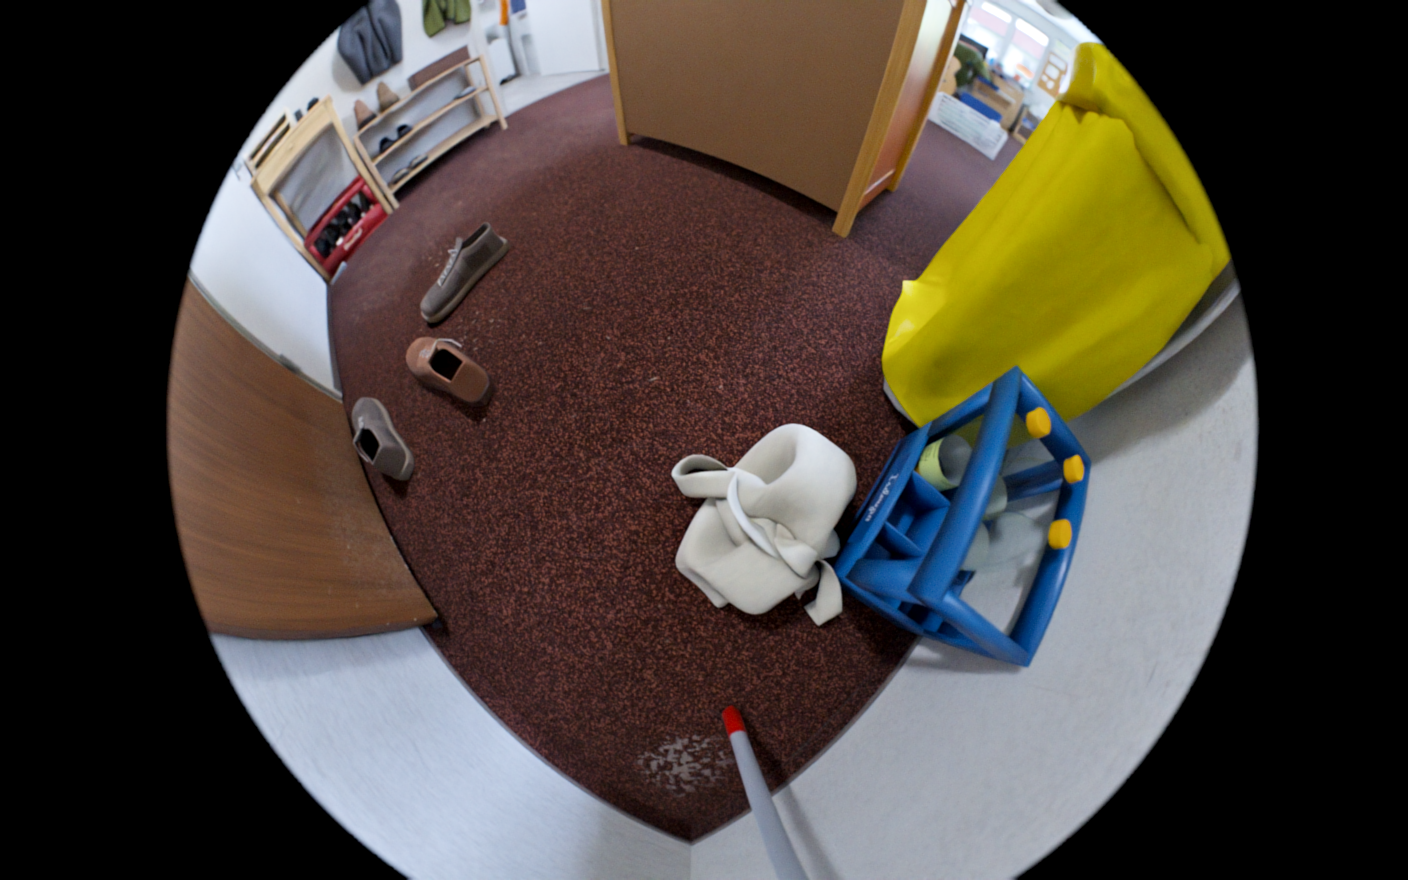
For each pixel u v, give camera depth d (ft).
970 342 1.155
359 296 2.263
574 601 1.520
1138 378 0.568
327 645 0.496
